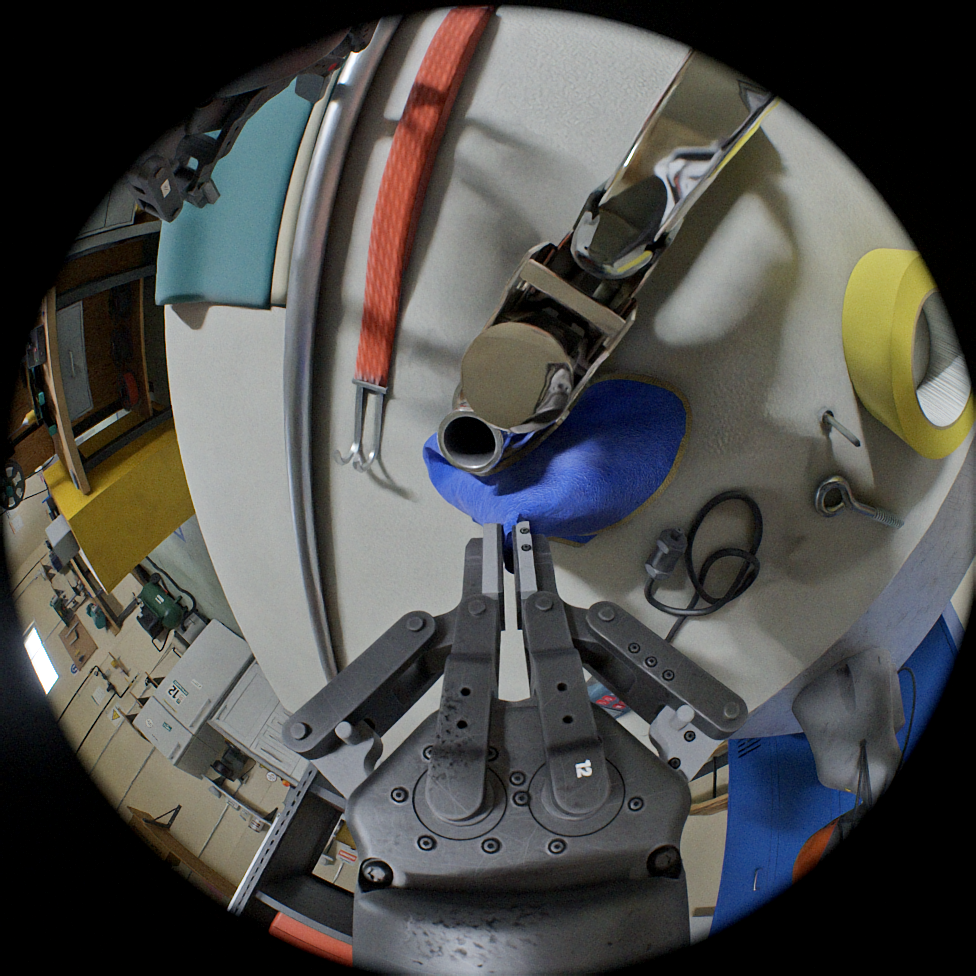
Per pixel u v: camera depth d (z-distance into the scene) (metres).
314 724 0.079
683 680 0.084
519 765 0.072
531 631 0.103
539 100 0.113
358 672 0.093
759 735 0.555
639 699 0.095
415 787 0.067
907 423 0.099
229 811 1.744
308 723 0.079
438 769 0.065
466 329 0.200
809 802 0.623
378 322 0.207
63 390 0.594
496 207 0.157
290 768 1.970
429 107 0.119
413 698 0.106
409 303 0.199
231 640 2.586
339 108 0.114
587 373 0.085
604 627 0.102
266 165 0.153
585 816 0.059
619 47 0.076
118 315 0.935
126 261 0.886
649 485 0.173
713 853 1.173
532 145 0.132
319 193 0.151
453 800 0.059
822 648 0.242
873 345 0.102
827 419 0.152
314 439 0.272
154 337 1.220
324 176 0.145
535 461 0.175
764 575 0.225
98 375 1.036
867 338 0.105
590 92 0.103
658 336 0.173
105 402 1.147
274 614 0.468
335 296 0.206
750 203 0.115
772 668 0.271
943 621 0.428
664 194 0.053
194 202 0.103
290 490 0.279
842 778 0.259
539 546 0.139
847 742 0.292
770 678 0.279
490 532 0.141
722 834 1.240
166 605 2.745
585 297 0.073
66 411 0.637
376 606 0.365
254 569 0.416
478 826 0.059
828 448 0.166
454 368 0.214
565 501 0.152
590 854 0.051
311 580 0.344
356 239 0.182
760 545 0.215
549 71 0.099
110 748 1.461
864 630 0.353
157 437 1.244
